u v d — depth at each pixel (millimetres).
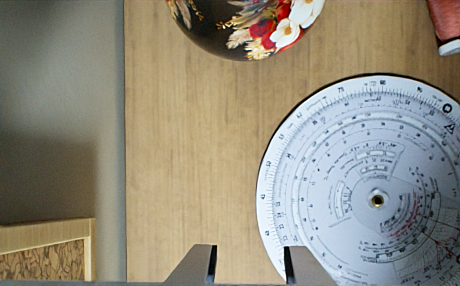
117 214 477
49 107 348
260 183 463
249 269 470
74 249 351
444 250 455
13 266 277
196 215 471
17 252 281
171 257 474
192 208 471
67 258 341
